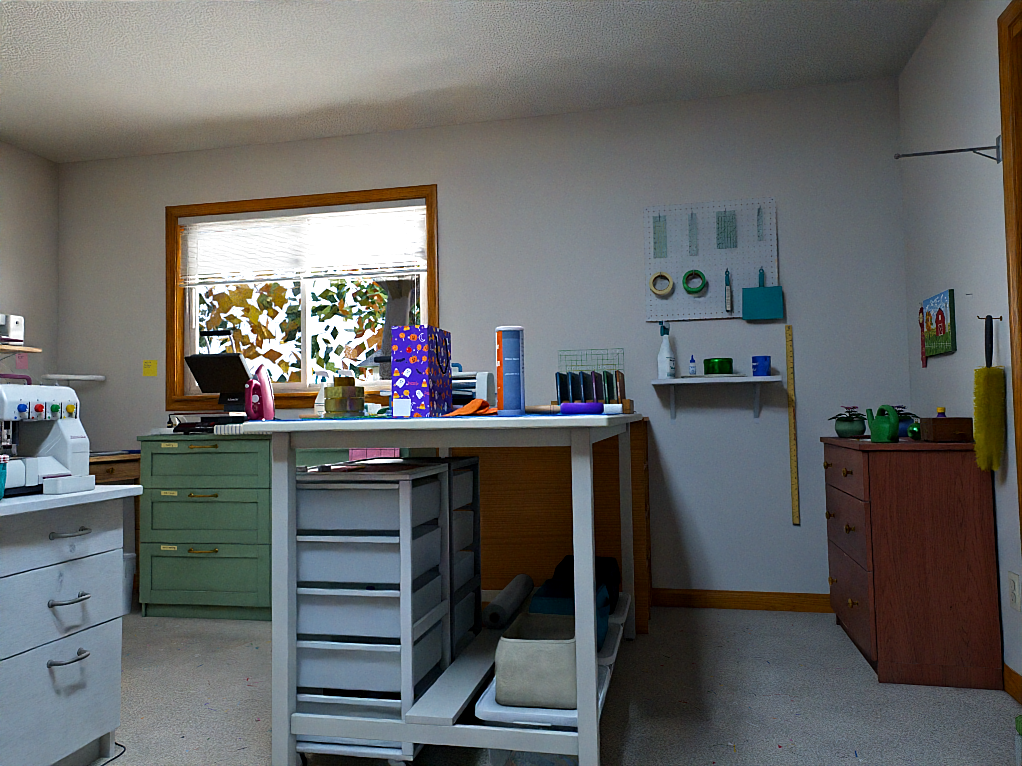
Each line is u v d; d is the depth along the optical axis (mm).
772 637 3108
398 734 1858
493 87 3526
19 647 1827
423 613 2076
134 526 4268
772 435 3561
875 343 3482
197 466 3588
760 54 3260
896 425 2587
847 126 3547
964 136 2733
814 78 3508
